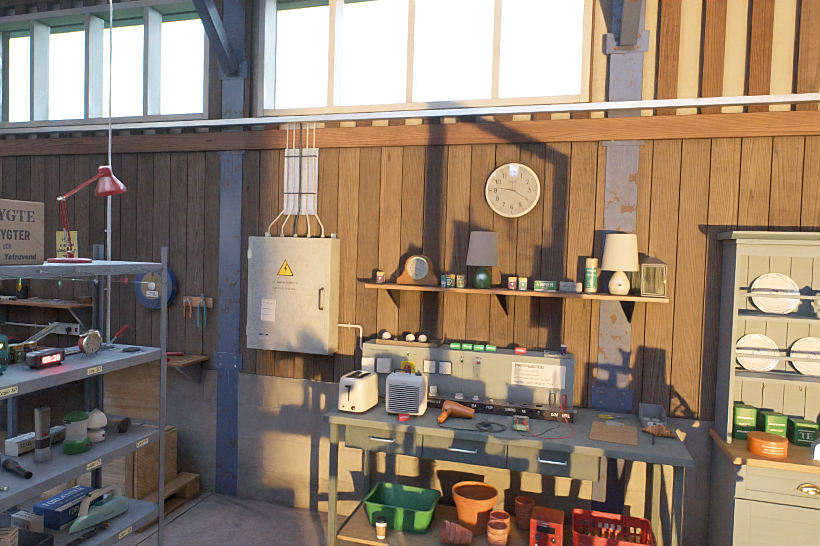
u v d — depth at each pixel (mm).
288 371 3876
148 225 4174
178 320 4122
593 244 3303
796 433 2871
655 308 3197
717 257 3100
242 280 3959
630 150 3207
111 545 2448
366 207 3679
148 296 4095
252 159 3910
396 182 3616
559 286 3345
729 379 2877
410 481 3644
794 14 3006
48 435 2311
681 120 3109
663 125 3135
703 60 3098
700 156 3111
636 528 3084
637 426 3006
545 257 3363
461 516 3193
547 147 3343
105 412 2857
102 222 4293
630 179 3211
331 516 3085
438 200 3540
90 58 4294
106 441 2548
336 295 3705
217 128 3986
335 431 3064
